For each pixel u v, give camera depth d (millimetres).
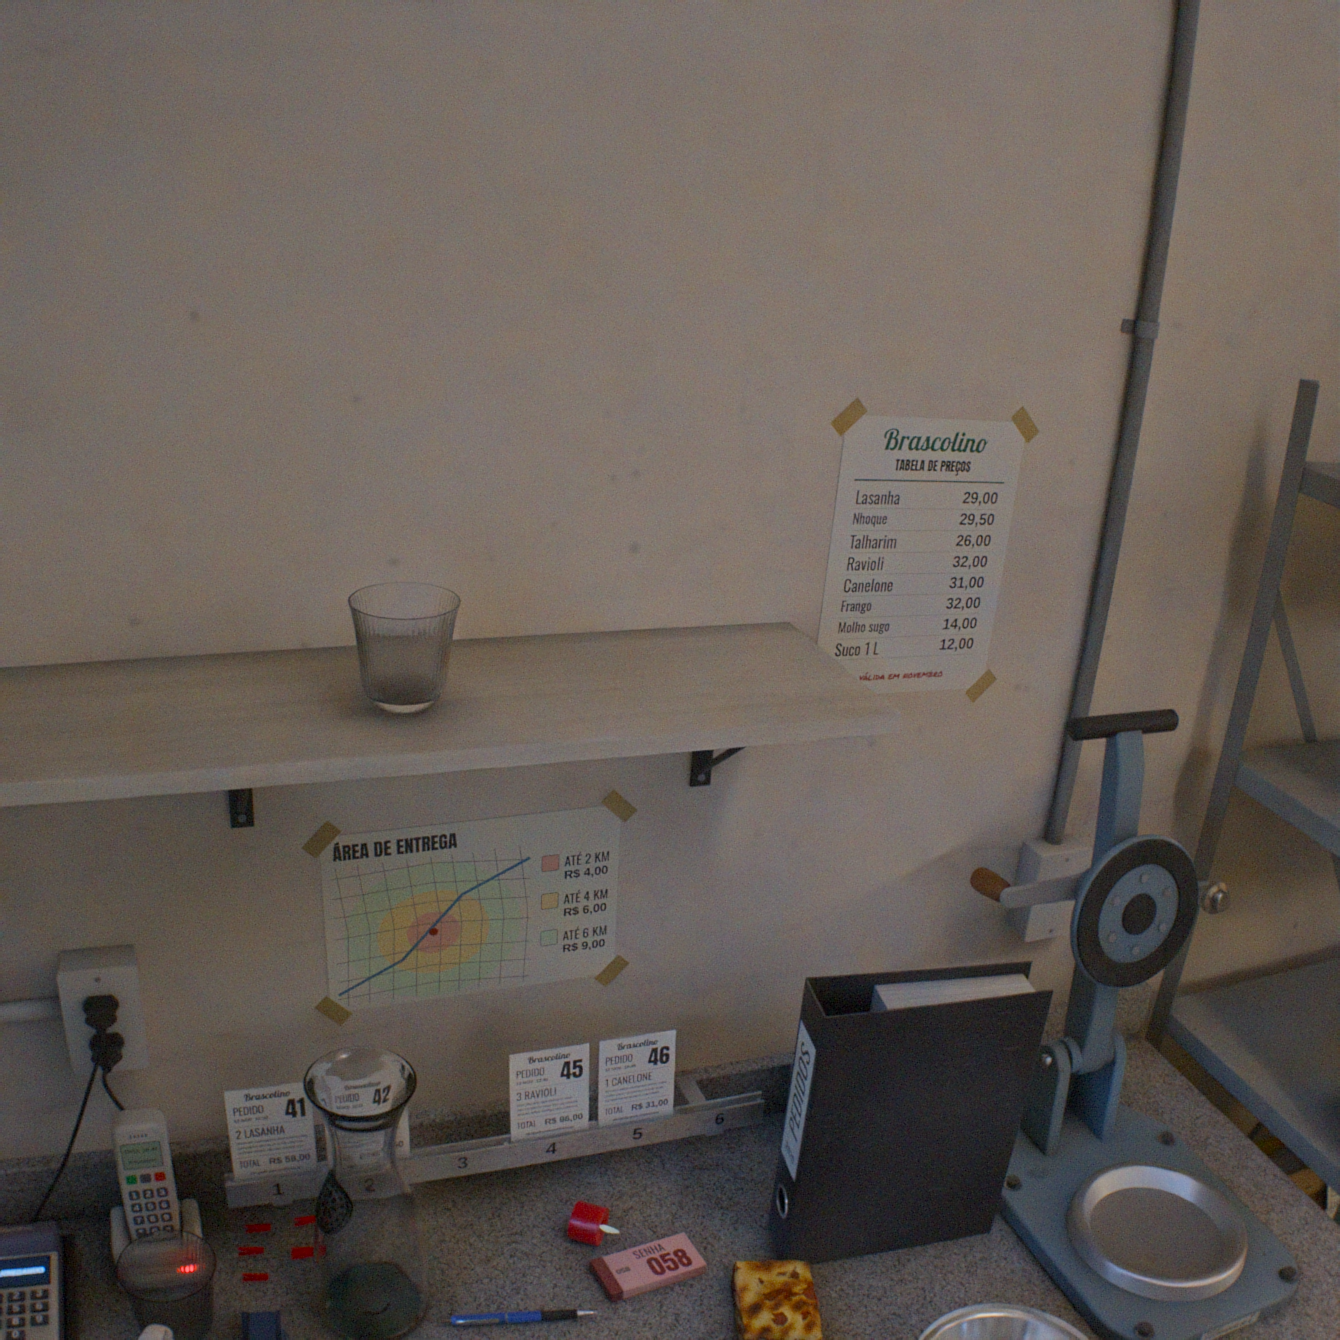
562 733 1069
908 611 1403
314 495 1143
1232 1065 1564
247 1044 1321
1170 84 1271
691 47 1106
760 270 1207
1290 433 1411
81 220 988
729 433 1258
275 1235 1244
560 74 1078
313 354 1097
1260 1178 1416
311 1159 1179
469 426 1169
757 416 1262
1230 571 1548
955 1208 1298
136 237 1009
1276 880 1798
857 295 1250
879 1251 1294
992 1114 1258
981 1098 1245
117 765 952
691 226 1169
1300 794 1459
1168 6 1243
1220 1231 1304
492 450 1185
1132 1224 1315
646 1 1077
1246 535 1537
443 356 1137
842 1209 1255
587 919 1406
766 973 1522
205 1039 1302
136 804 1187
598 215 1137
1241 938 1817
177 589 1130
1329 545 1595
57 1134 1282
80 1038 1203
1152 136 1293
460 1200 1320
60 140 959
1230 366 1436
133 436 1068
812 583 1351
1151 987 1645
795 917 1506
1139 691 1565
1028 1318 1172
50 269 994
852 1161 1233
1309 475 1394
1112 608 1502
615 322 1179
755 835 1443
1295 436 1404
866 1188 1252
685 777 1384
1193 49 1246
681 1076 1407
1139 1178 1370
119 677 1097
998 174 1252
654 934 1446
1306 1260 1294
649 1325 1189
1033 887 1370
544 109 1085
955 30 1180
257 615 1164
